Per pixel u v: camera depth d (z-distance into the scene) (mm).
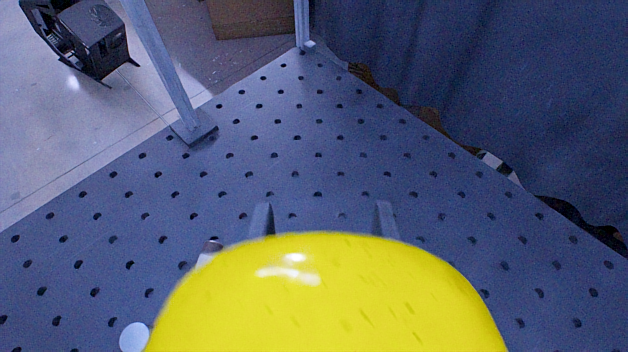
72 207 482
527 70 403
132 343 330
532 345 384
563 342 386
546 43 370
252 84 613
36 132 1464
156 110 1526
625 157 385
